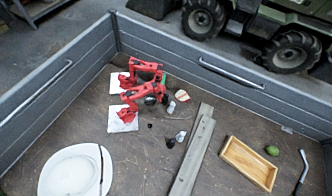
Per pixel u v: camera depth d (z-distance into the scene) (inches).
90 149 31.98
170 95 42.70
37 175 29.33
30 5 75.41
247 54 90.03
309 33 67.37
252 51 92.12
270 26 67.85
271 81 33.62
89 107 37.61
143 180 31.42
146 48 42.20
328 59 68.95
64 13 85.27
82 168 26.89
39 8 75.25
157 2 84.64
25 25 76.69
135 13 94.50
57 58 28.74
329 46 65.79
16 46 69.55
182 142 36.53
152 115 38.92
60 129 34.09
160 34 36.46
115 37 43.15
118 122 36.12
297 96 33.78
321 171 37.84
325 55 71.51
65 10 86.65
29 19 71.23
